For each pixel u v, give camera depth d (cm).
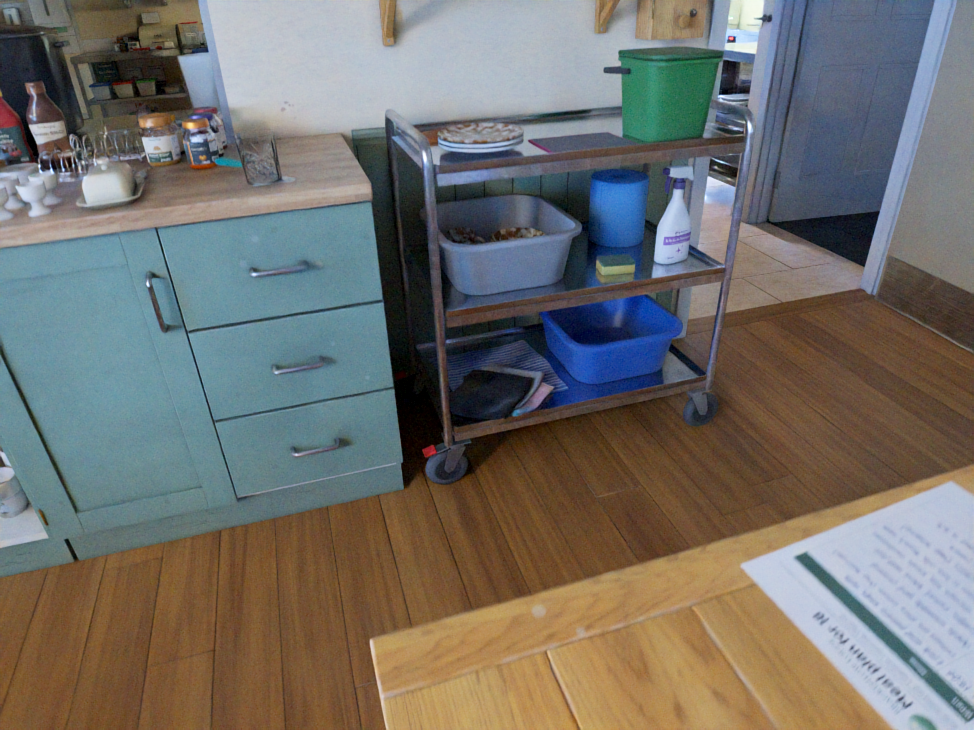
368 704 129.4
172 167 153.8
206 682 134.4
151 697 131.5
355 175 139.6
